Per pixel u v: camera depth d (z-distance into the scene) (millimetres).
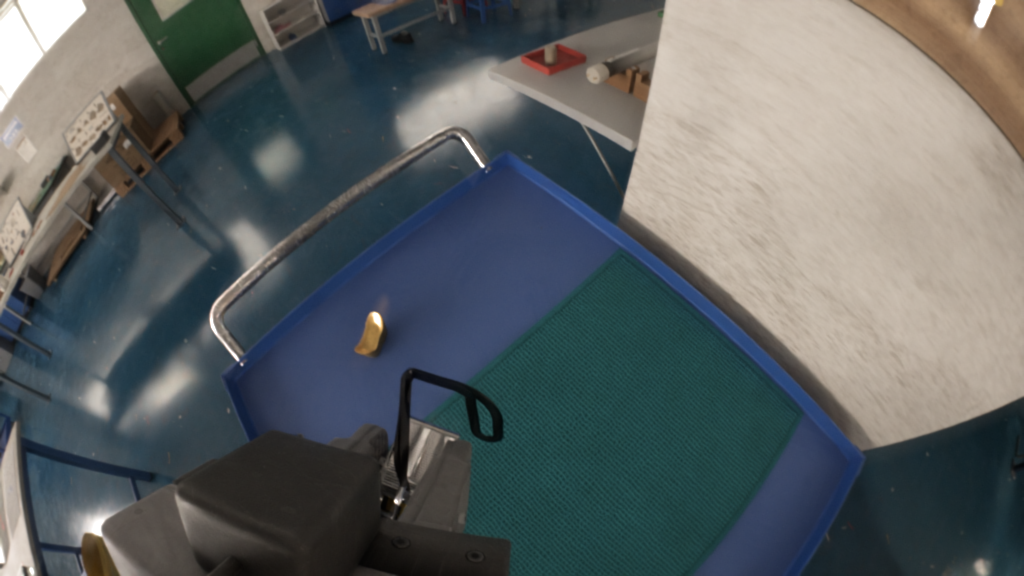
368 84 2324
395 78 2312
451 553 71
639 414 431
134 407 1299
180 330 1490
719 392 430
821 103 209
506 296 526
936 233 165
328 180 1836
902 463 861
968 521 542
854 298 291
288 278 1553
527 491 402
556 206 594
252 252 1662
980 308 136
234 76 3135
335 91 2353
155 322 1538
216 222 1830
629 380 452
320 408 470
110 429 1239
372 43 2584
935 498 713
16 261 924
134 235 1978
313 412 468
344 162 1893
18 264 878
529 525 383
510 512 392
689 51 284
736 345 459
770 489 363
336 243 1614
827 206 268
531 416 444
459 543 75
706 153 362
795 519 335
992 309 121
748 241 392
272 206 1806
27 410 1310
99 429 1239
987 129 72
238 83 2958
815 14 156
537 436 432
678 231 489
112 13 1373
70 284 1922
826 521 310
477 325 509
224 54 2885
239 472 53
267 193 1869
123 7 1440
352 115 2131
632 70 450
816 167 255
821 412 373
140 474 1054
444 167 1772
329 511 51
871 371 307
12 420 1257
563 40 589
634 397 441
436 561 67
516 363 477
